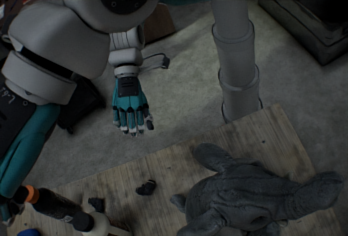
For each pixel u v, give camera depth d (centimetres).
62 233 57.8
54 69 13.4
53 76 13.1
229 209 32.3
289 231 45.9
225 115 106.2
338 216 115.6
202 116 168.7
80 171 171.8
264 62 176.5
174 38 210.0
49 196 49.7
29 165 13.1
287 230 46.1
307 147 140.0
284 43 180.1
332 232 42.8
